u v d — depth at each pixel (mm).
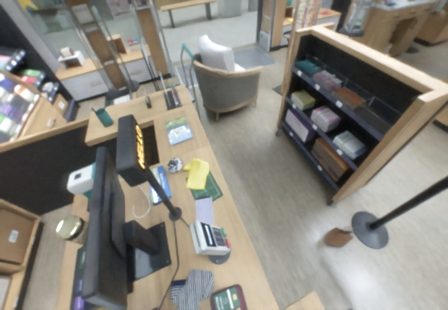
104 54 1728
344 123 1462
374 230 1532
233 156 2125
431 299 1222
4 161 1183
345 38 1269
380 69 1042
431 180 1786
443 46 3672
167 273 616
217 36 4592
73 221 627
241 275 601
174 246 669
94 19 1534
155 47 2926
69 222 625
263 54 3764
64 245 1602
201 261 634
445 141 2087
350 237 1327
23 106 1877
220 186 815
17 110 1790
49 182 1440
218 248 505
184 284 584
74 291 575
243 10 6025
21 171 1280
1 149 1123
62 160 1357
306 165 1990
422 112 894
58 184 1489
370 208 1652
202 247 449
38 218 1646
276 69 3345
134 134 423
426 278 1298
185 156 933
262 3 3603
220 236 559
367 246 1460
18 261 1380
